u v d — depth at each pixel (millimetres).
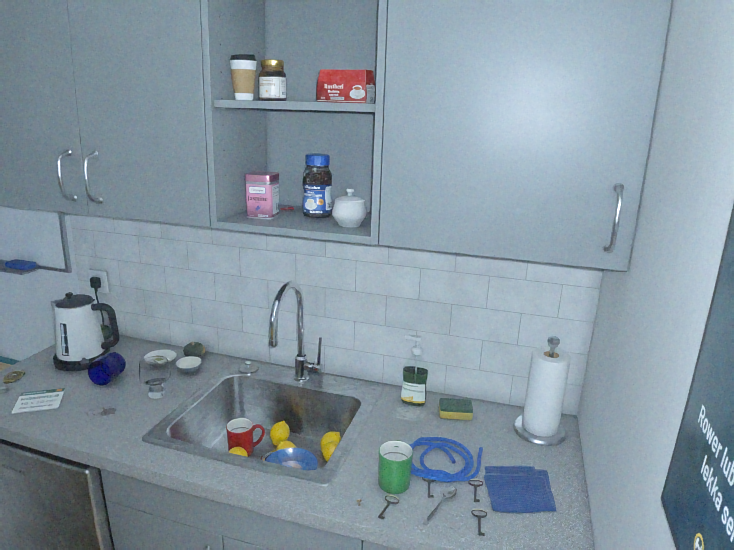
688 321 699
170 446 1351
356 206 1316
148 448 1345
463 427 1486
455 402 1552
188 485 1240
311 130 1520
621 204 1034
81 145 1418
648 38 975
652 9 959
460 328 1583
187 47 1248
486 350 1579
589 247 1114
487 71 1075
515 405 1601
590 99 1034
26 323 2138
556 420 1422
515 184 1122
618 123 1032
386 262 1592
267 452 1618
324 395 1655
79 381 1649
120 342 1929
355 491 1224
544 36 1026
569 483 1266
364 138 1482
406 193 1196
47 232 1943
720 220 625
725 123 639
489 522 1139
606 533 995
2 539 1559
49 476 1392
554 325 1498
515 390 1588
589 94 1032
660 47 973
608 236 1097
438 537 1095
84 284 1968
